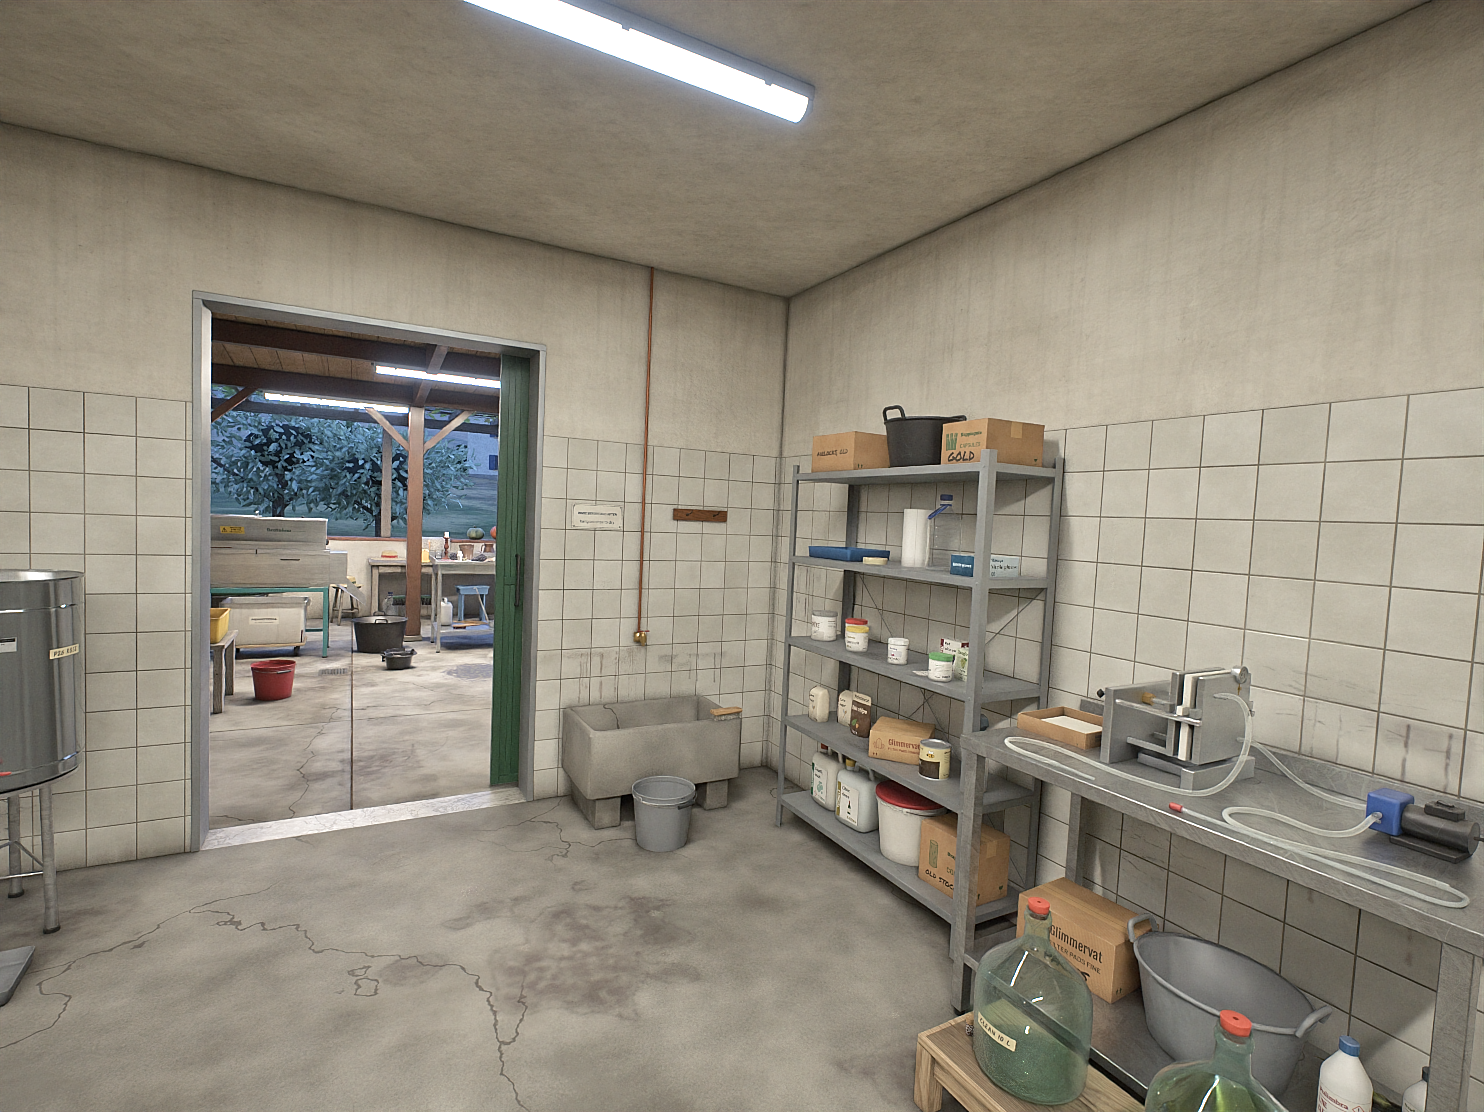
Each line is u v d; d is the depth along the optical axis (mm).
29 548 2559
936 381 2982
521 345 3324
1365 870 1315
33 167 2499
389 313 3060
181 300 2720
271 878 2677
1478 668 1535
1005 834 2517
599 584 3589
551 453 3429
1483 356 1538
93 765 2686
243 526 6160
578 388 3474
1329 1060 1435
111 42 1985
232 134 2462
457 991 2100
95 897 2501
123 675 2711
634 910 2571
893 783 2892
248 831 3045
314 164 2655
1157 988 1701
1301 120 1840
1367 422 1709
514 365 3565
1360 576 1717
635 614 3693
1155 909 2141
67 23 1913
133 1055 1808
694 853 3026
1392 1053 1653
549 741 3521
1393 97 1677
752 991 2159
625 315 3562
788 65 1954
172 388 2725
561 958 2277
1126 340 2250
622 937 2404
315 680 5632
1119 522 2258
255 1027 1922
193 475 2768
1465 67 1569
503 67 2019
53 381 2562
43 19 1901
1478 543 1538
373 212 3006
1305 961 1805
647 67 1990
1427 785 1605
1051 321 2493
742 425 3924
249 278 2817
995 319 2711
